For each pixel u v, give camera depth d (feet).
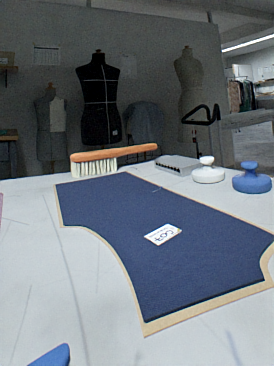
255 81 27.426
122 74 8.855
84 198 1.373
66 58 8.061
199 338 0.535
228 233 0.879
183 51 8.986
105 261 0.786
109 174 1.884
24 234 0.976
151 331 0.548
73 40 8.354
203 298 0.609
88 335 0.554
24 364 0.523
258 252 0.759
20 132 6.723
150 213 1.129
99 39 8.828
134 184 1.603
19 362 0.527
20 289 0.691
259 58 27.822
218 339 0.533
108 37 9.022
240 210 1.071
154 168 2.020
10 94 6.904
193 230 0.929
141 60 9.407
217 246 0.807
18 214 1.167
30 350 0.543
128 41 9.374
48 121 6.083
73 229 1.015
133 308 0.605
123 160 7.937
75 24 8.552
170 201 1.258
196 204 1.182
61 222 1.077
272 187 1.283
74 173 1.851
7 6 7.577
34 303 0.643
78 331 0.564
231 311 0.586
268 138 15.432
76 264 0.777
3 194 1.447
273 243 0.806
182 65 8.463
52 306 0.629
